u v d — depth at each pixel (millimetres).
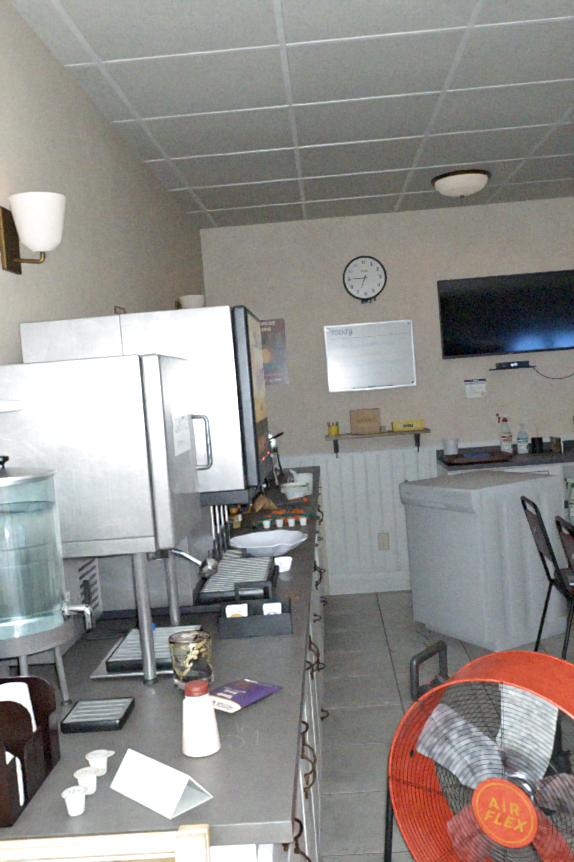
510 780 2124
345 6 2532
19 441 1669
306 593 2342
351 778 3182
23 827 1168
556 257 5744
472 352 5718
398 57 2969
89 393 1657
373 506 5889
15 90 2328
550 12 2692
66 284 2661
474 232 5756
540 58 3088
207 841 1114
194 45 2729
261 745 1373
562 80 3336
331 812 2943
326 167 4416
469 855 2217
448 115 3685
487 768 2048
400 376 5826
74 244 2782
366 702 3917
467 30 2773
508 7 2629
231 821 1139
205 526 2388
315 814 2329
